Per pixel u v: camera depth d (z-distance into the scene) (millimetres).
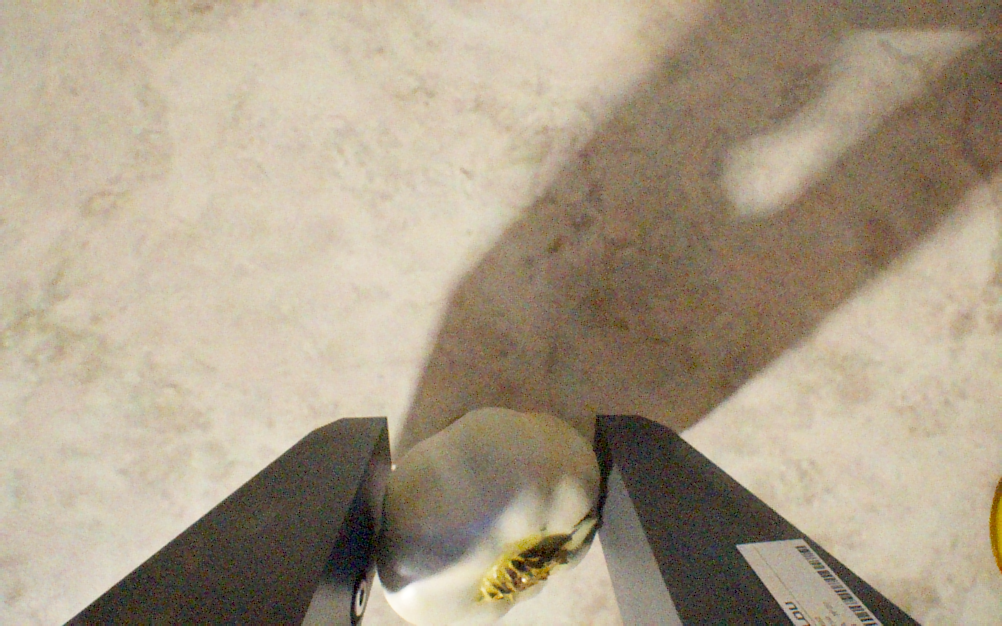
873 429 117
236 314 110
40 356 107
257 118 112
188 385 108
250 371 109
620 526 80
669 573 61
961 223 121
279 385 109
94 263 108
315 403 110
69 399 107
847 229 119
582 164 116
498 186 114
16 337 107
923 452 118
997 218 122
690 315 116
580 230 115
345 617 70
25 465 105
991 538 117
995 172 122
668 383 115
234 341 109
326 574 62
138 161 110
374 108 114
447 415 111
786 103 120
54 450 106
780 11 121
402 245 112
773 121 119
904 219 120
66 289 108
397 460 110
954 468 118
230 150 111
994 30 124
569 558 87
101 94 110
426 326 112
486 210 114
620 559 80
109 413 107
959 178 122
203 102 111
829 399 117
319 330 111
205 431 108
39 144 109
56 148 109
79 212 108
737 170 118
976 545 118
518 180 115
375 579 109
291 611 55
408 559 73
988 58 124
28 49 109
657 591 62
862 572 116
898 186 121
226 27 112
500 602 85
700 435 115
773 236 118
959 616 117
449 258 113
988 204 122
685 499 74
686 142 118
